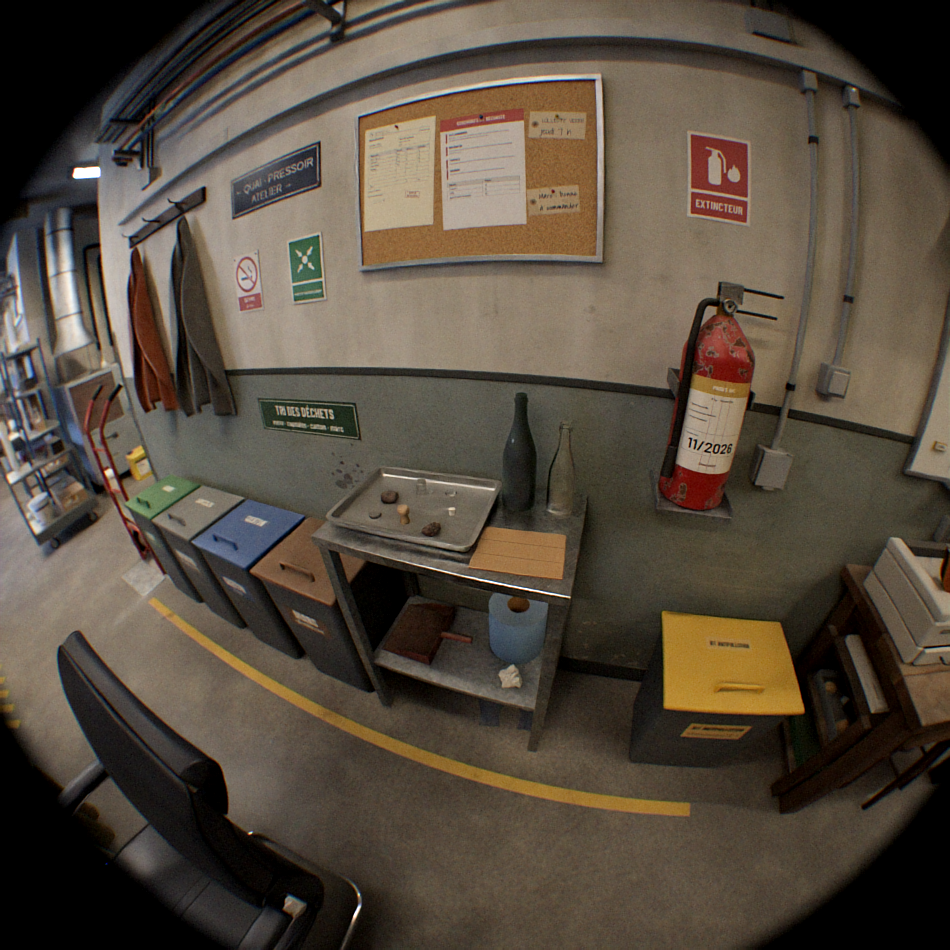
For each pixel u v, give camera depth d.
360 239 0.872
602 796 0.946
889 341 0.579
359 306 0.984
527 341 0.901
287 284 1.014
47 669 0.959
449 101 0.645
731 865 0.625
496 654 1.170
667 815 0.845
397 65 0.593
